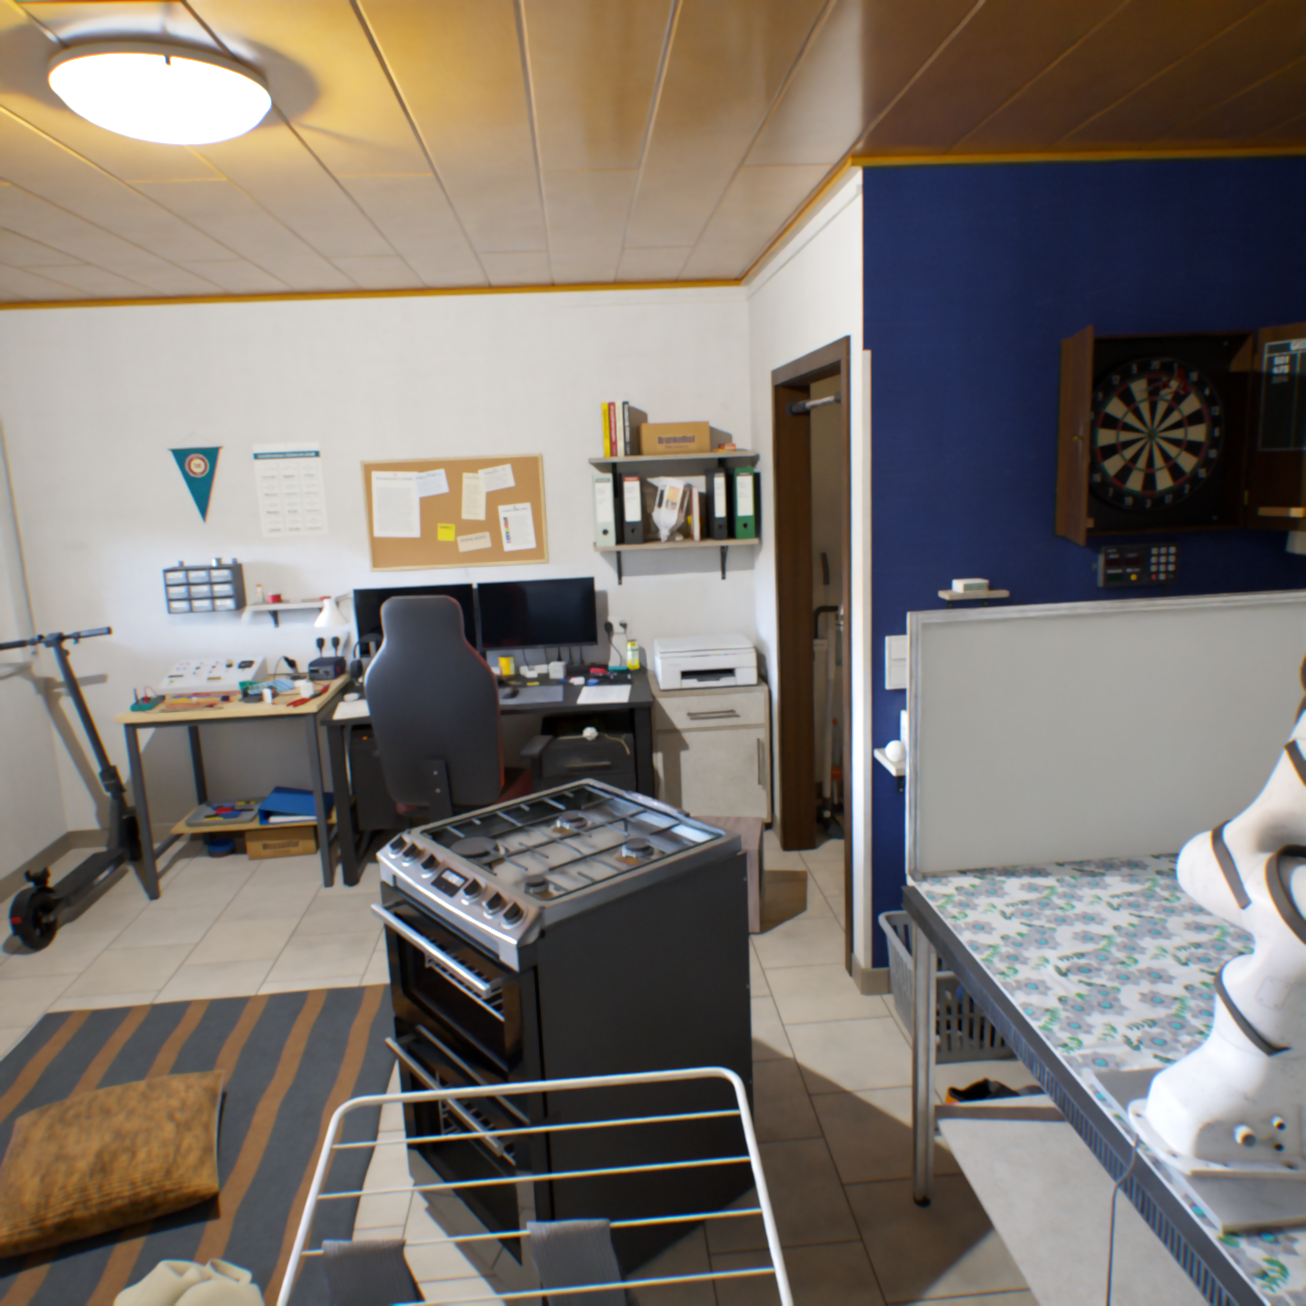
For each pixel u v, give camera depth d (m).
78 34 1.758
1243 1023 1.252
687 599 4.794
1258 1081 1.249
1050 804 2.190
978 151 2.694
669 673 4.428
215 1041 3.082
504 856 2.137
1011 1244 1.883
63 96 1.926
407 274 4.041
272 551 4.607
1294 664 2.180
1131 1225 1.916
